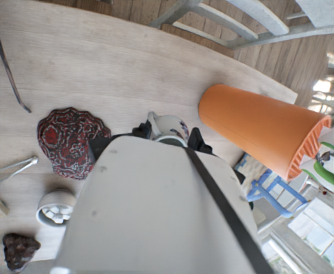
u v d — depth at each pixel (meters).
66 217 0.272
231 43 0.600
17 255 0.273
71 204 0.264
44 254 0.367
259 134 0.197
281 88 0.427
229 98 0.261
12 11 0.145
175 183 0.076
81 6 0.363
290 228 1.266
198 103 0.331
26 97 0.199
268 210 1.488
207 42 0.564
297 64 1.529
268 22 0.362
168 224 0.053
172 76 0.280
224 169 0.104
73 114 0.234
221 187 0.083
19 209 0.274
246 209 0.073
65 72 0.208
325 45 1.608
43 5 0.156
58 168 0.240
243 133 0.225
